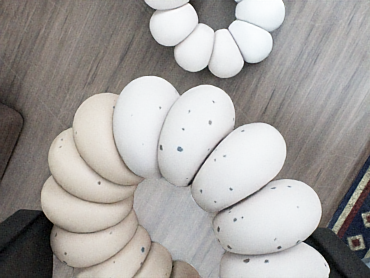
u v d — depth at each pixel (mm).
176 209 238
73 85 240
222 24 225
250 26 204
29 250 91
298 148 225
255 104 226
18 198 251
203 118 80
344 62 218
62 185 92
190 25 202
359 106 219
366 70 217
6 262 79
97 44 236
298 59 221
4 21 243
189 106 80
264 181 79
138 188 240
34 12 240
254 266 79
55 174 92
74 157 91
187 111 80
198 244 238
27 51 242
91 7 235
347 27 216
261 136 79
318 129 223
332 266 85
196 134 79
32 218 99
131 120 83
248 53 206
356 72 218
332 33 218
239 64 209
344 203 1002
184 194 236
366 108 219
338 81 219
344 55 218
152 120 83
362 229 1001
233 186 77
